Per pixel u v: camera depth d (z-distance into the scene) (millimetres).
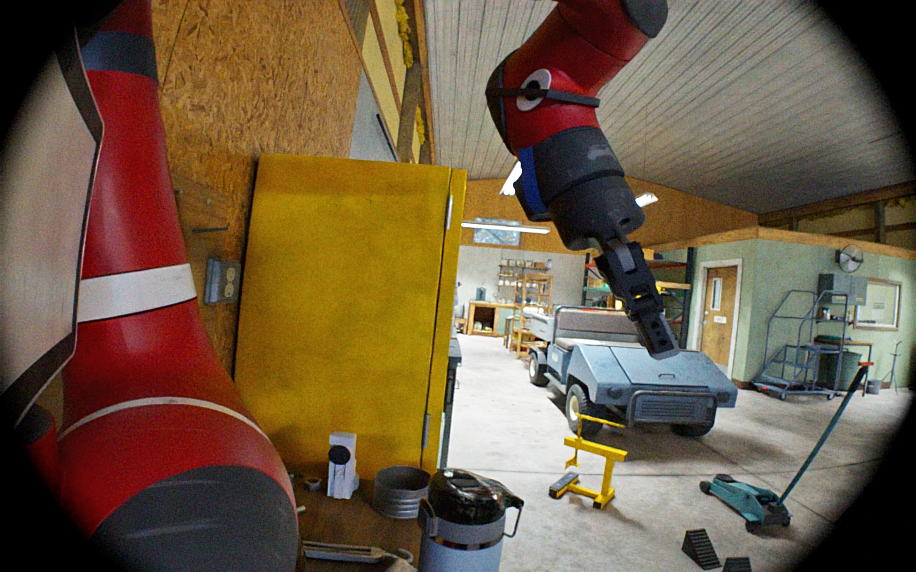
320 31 1261
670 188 10435
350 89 1713
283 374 946
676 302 7525
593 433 3367
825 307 5418
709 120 6643
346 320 953
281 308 950
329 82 1432
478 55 4480
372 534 622
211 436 178
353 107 1801
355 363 951
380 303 956
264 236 954
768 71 4928
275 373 946
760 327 5504
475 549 343
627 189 347
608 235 329
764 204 9635
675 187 10304
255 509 154
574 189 346
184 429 175
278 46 992
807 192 8155
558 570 1599
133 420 172
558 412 3996
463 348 7574
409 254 960
